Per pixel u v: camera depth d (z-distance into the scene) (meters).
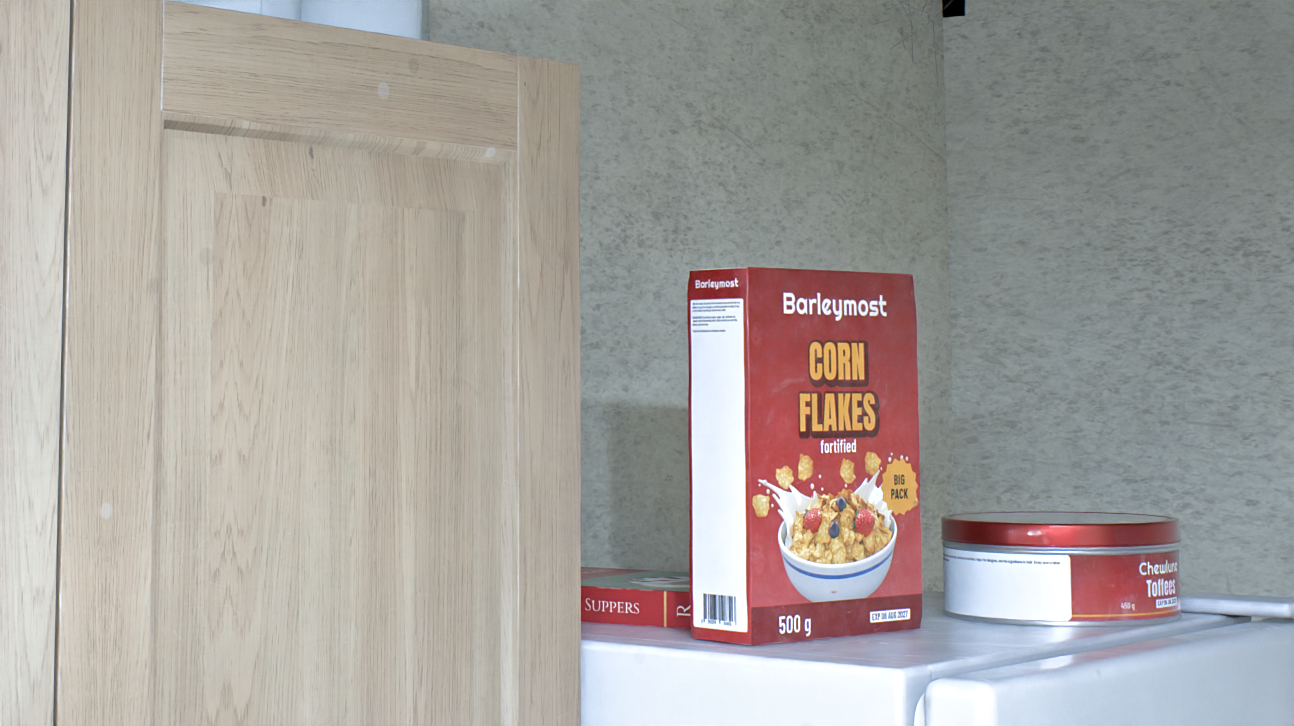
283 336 1.542
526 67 1.743
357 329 1.592
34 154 1.410
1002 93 2.742
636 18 2.377
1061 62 2.696
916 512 1.838
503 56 1.726
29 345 1.393
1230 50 2.561
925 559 2.666
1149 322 2.587
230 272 1.515
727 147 2.467
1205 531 2.515
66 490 1.401
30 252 1.400
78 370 1.417
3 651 1.357
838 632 1.770
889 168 2.690
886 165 2.686
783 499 1.750
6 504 1.369
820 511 1.772
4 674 1.355
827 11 2.629
